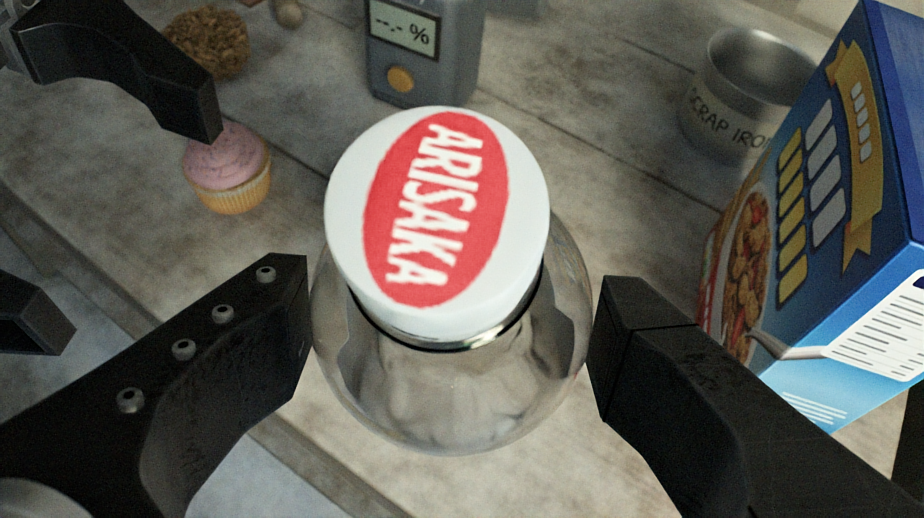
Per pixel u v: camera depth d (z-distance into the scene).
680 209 0.459
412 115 0.085
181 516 0.097
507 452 0.340
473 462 0.335
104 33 0.183
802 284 0.249
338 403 0.349
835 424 0.276
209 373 0.102
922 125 0.213
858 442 0.358
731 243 0.370
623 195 0.462
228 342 0.107
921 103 0.222
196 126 0.190
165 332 0.104
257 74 0.511
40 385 1.177
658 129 0.511
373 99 0.502
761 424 0.094
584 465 0.339
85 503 0.071
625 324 0.118
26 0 0.182
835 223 0.235
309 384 0.354
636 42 0.585
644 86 0.544
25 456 0.076
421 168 0.082
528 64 0.547
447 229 0.080
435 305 0.077
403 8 0.407
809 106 0.303
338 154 0.463
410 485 0.325
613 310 0.126
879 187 0.207
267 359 0.117
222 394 0.107
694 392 0.102
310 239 0.414
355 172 0.082
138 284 0.382
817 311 0.228
